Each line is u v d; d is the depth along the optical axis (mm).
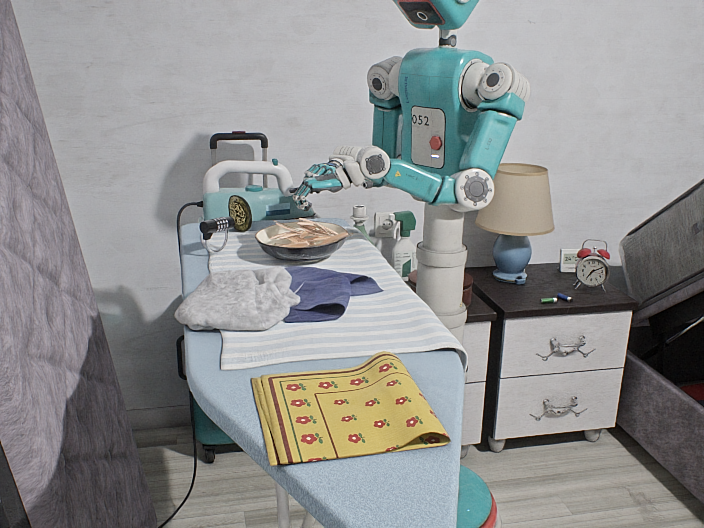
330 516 691
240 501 2104
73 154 2143
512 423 2283
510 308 2157
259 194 1695
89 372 1552
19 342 1090
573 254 2473
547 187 2259
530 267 2522
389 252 2455
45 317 1264
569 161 2489
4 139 1245
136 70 2106
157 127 2169
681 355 2678
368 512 688
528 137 2430
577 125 2453
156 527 1918
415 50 1559
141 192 2219
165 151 2195
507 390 2239
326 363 984
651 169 2566
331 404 872
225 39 2131
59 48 2046
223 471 2241
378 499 707
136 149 2176
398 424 816
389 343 1044
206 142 2213
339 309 1155
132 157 2181
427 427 795
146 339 2370
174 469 2246
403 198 2404
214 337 1056
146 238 2266
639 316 2293
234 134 2148
